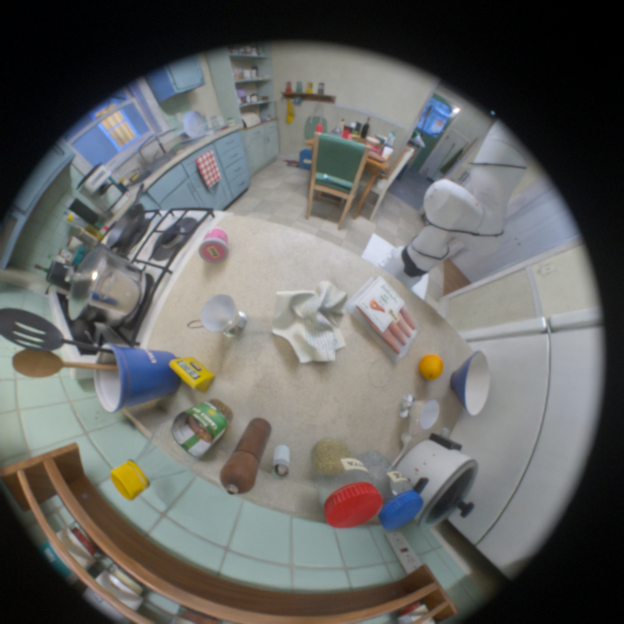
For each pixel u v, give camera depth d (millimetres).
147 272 338
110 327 326
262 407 297
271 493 230
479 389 233
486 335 267
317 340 279
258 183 1288
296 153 1139
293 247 308
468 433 239
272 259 307
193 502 147
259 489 229
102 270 151
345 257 306
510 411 130
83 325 201
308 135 765
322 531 174
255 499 202
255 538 131
